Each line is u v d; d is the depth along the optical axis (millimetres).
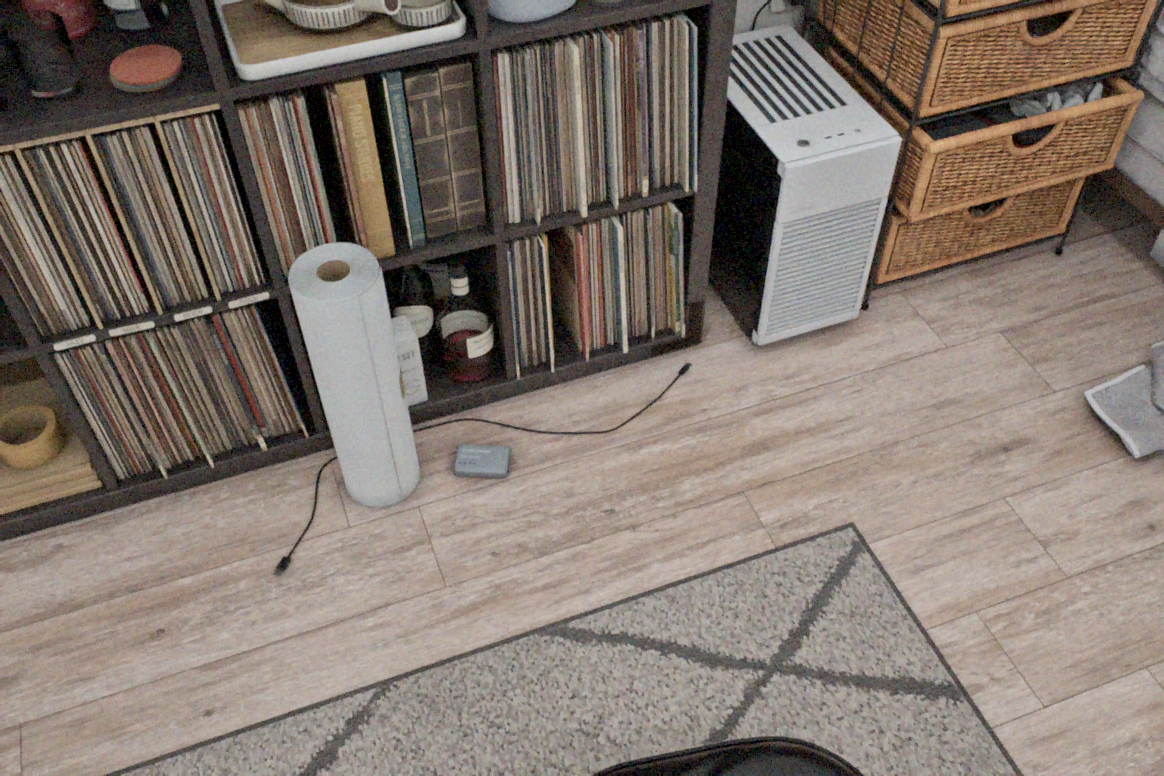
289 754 1610
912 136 1951
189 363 1781
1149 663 1705
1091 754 1607
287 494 1942
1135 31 1966
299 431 1979
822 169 1858
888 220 2079
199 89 1455
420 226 1750
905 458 1986
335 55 1482
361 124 1577
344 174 1624
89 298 1610
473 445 1986
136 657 1727
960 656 1715
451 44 1529
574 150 1754
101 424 1807
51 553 1862
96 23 1567
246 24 1554
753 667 1698
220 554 1857
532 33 1560
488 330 1977
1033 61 1930
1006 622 1756
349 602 1791
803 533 1876
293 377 2071
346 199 1697
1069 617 1761
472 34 1547
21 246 1528
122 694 1684
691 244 1976
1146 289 2287
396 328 1915
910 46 1898
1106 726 1636
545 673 1694
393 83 1554
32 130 1400
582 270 1917
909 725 1632
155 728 1646
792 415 2058
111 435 1833
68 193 1505
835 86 1989
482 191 1767
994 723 1640
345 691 1683
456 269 1873
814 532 1877
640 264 1998
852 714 1644
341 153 1611
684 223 1977
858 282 2121
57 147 1447
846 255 2044
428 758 1603
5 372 2000
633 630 1744
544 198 1812
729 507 1914
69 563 1848
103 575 1831
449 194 1748
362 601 1792
